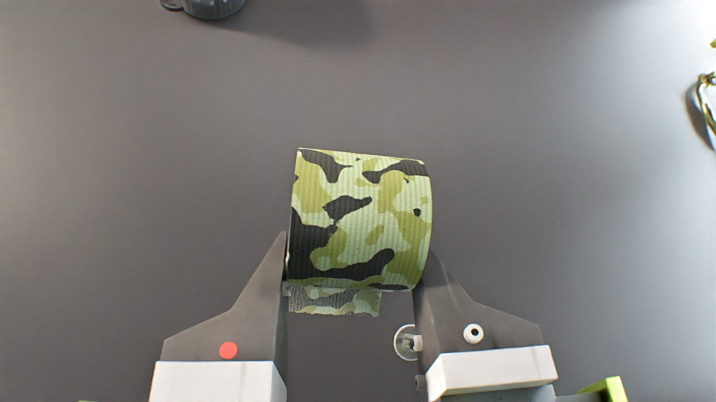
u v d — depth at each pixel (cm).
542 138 35.7
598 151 36.6
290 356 26.7
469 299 14.2
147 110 29.6
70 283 25.3
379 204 14.0
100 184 27.5
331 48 34.1
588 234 33.8
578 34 40.7
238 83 31.6
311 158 14.7
